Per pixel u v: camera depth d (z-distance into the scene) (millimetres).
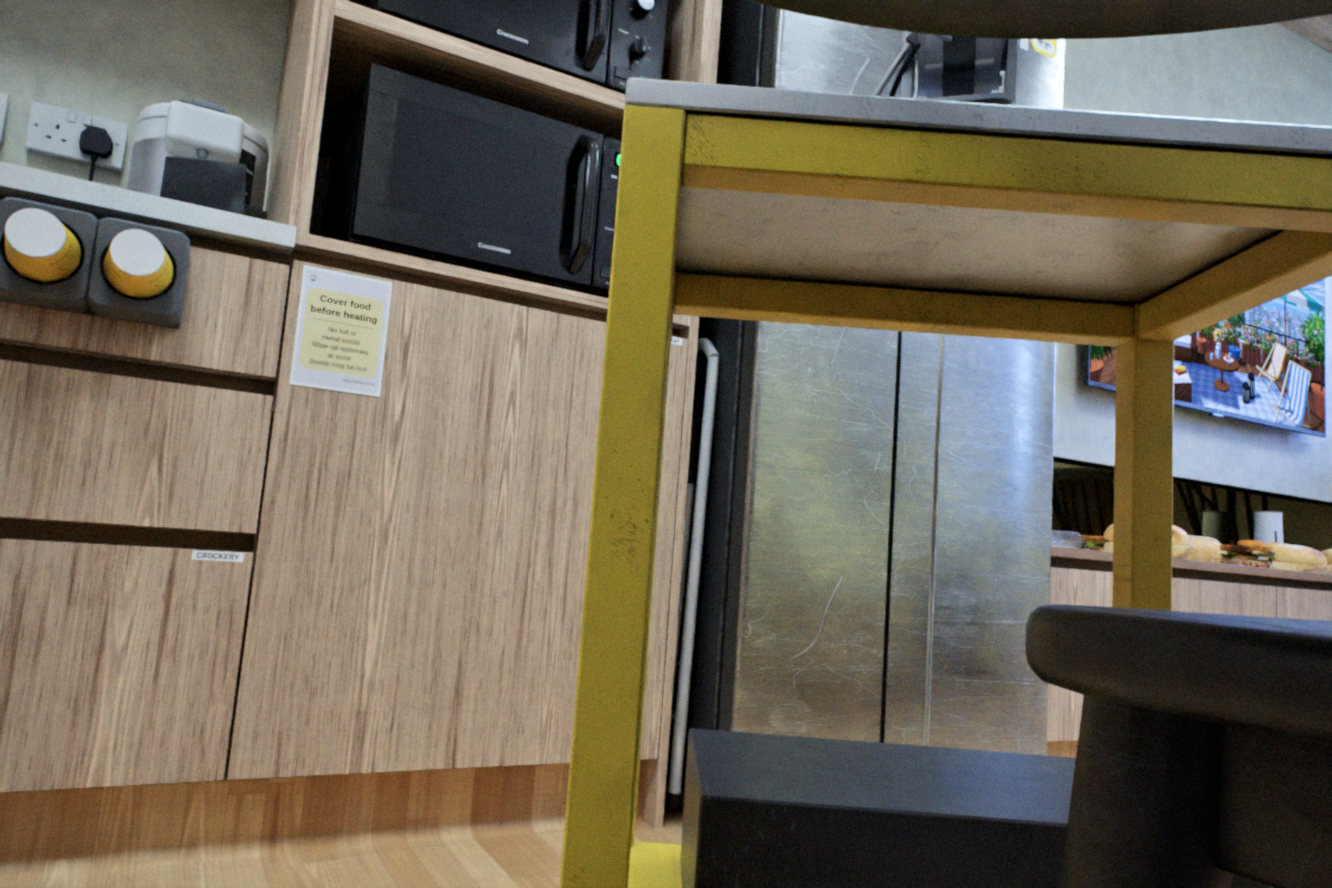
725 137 512
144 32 1776
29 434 1169
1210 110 3371
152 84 1776
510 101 1615
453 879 1251
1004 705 1823
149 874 1199
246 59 1859
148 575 1220
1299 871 229
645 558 483
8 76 1668
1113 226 637
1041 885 525
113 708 1192
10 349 1195
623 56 1643
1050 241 673
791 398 1627
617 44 1639
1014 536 1869
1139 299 794
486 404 1454
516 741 1441
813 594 1619
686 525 1679
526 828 1479
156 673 1217
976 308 802
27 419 1169
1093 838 258
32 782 1147
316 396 1334
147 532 1253
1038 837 528
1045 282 766
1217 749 248
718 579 1628
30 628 1156
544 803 1508
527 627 1462
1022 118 513
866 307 801
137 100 1762
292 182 1339
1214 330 3184
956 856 526
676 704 1628
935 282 787
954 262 733
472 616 1421
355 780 1372
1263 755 239
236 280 1294
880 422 1717
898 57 667
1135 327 801
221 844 1282
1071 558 2153
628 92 512
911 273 768
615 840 466
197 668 1239
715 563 1643
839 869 524
